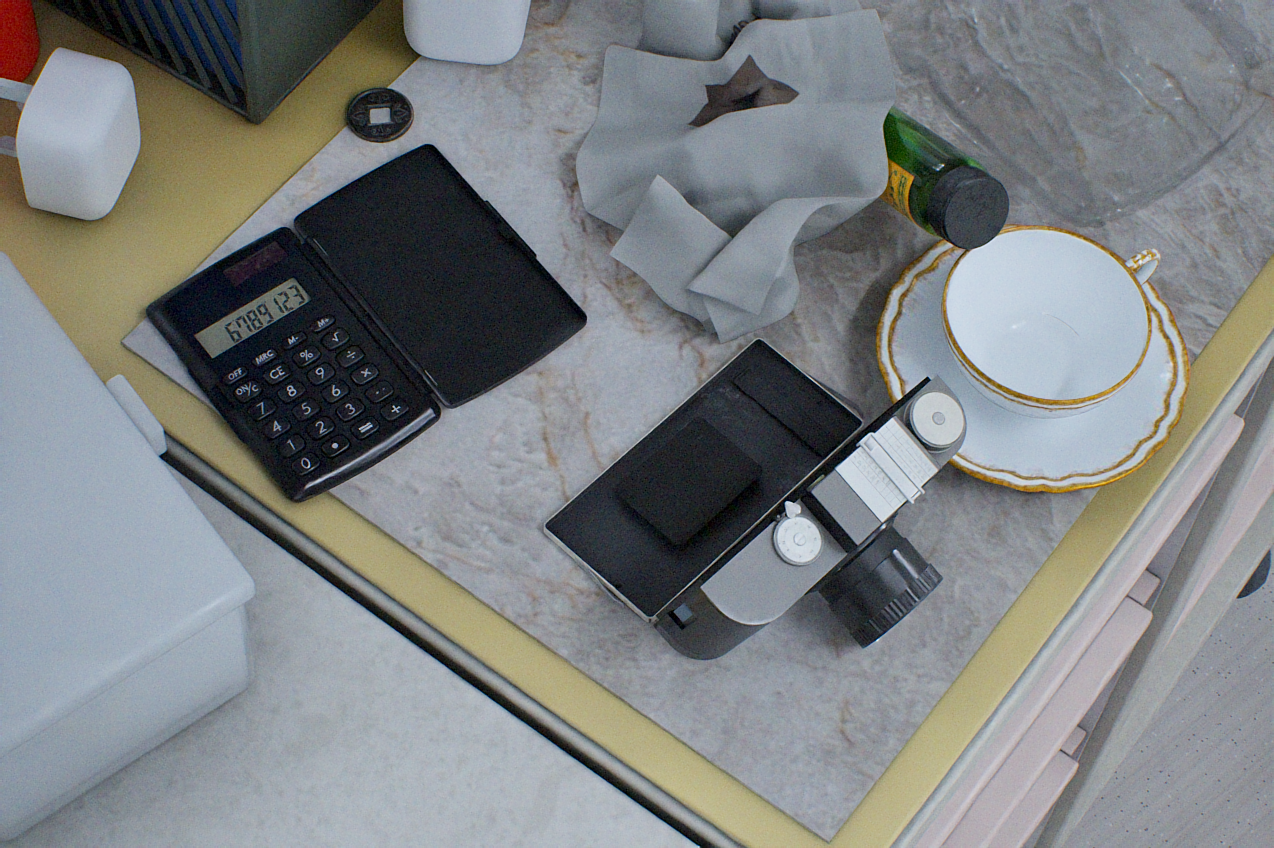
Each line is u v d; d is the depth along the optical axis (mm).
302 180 1024
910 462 890
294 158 1032
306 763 899
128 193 1019
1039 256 984
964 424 902
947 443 897
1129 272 965
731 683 918
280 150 1034
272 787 894
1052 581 949
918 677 923
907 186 968
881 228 1027
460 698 916
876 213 1031
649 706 911
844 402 983
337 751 902
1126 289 971
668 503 948
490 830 890
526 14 1048
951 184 950
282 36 1015
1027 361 988
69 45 1058
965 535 955
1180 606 1387
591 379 982
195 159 1030
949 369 986
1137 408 974
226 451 959
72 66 975
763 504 956
